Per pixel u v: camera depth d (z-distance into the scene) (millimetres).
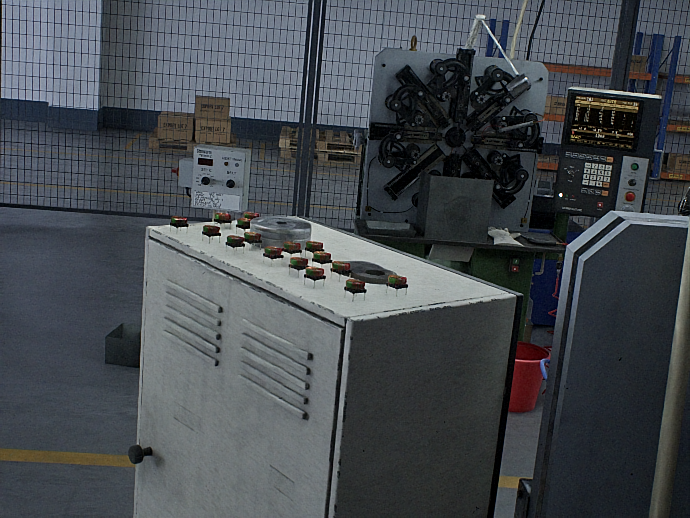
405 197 5226
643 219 1140
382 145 5020
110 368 5104
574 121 5070
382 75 5068
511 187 5117
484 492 1260
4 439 4225
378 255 1338
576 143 5090
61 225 7932
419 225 5041
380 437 1121
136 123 13415
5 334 5445
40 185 9357
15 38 13059
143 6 13061
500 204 5235
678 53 12772
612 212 1169
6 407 4537
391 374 1108
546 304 6389
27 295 6136
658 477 1101
